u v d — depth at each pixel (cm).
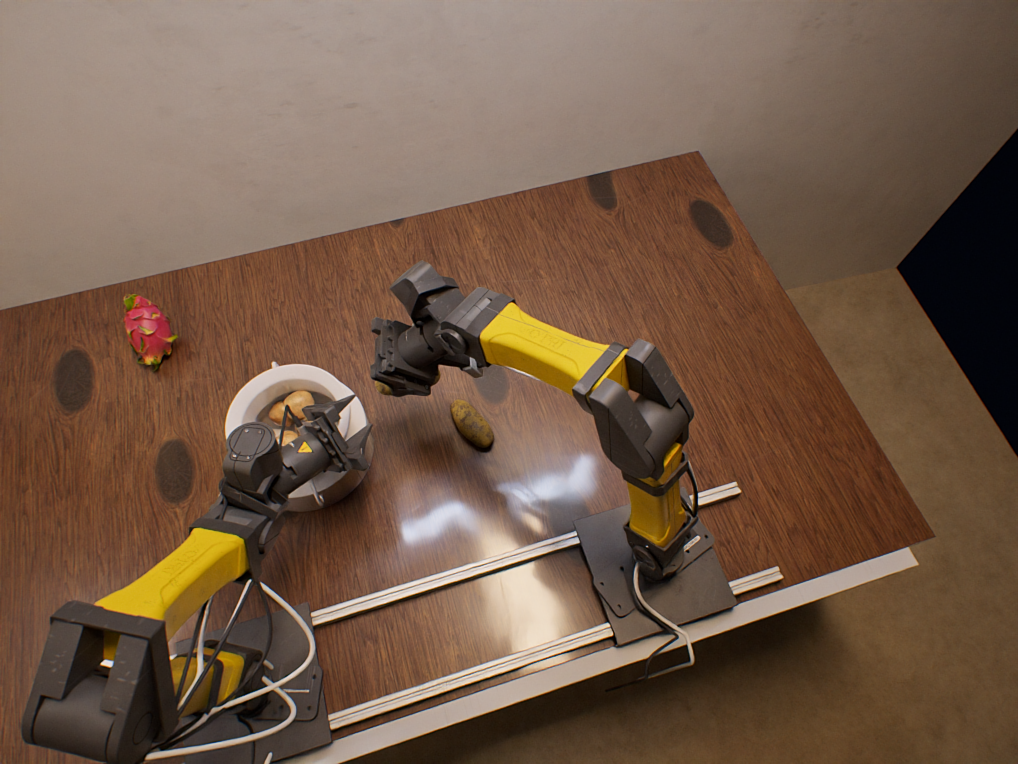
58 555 104.1
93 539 105.3
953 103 157.8
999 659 168.1
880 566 104.5
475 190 145.3
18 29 95.1
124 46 100.7
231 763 88.9
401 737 93.1
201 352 121.2
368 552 104.7
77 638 56.5
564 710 162.1
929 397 202.3
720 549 105.2
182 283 128.3
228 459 76.1
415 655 97.7
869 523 107.3
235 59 106.6
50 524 106.4
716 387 118.6
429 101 122.3
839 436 114.3
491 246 132.9
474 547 105.1
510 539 105.8
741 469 111.5
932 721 161.5
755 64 132.9
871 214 192.1
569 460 112.0
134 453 112.1
